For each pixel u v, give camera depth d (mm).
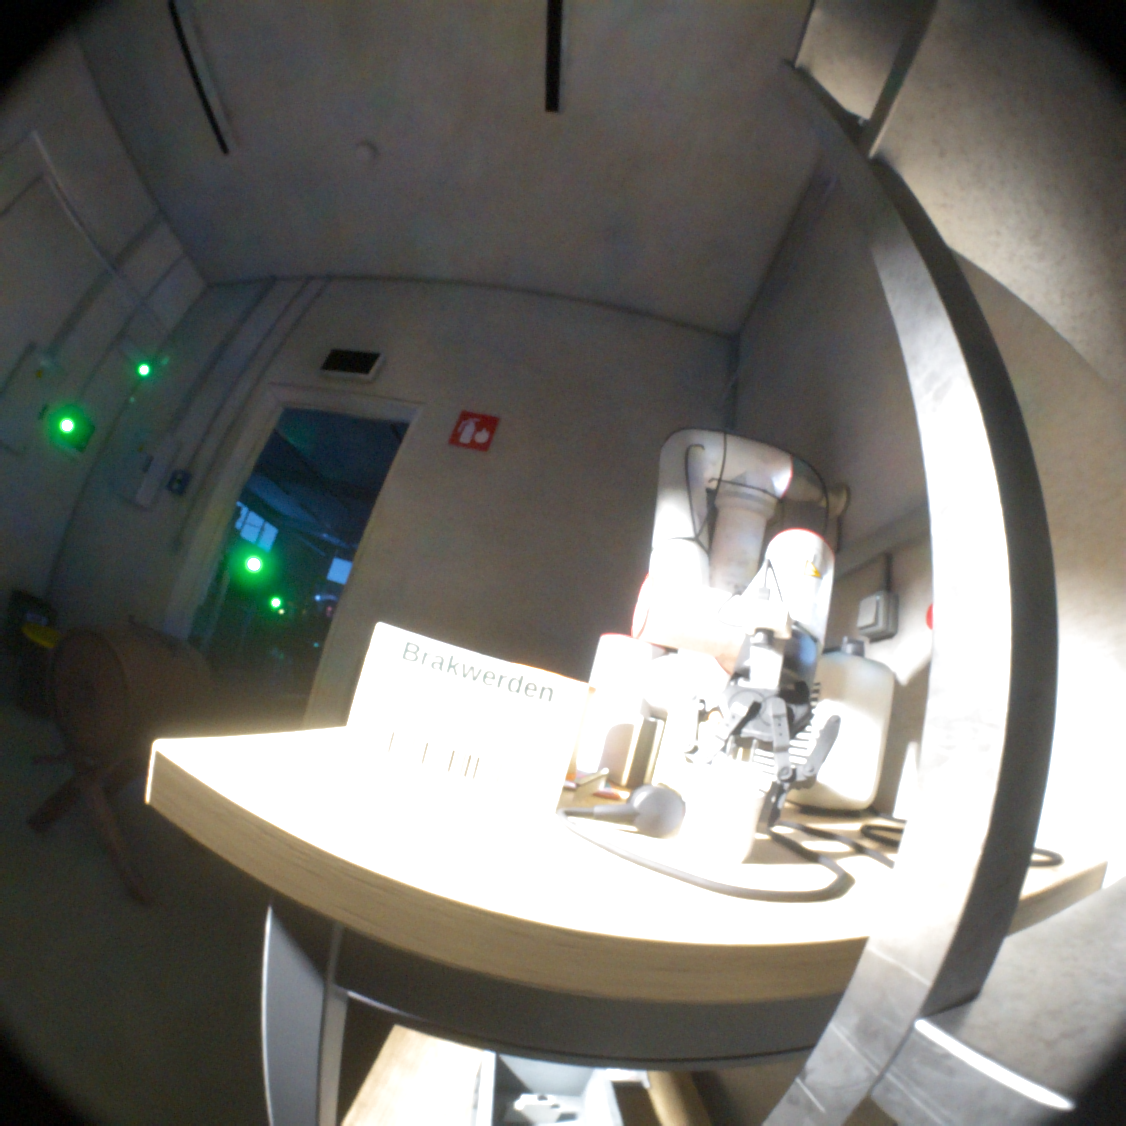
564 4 668
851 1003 65
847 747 475
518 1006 165
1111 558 219
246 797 146
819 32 189
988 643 78
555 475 1906
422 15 731
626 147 1307
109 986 271
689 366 2118
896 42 149
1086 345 153
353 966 166
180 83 689
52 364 1224
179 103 815
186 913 700
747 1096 350
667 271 1902
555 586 1769
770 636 303
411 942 130
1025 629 71
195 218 1689
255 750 208
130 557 1721
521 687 316
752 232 1539
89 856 605
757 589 324
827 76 246
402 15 717
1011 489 83
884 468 724
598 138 1290
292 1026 137
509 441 1948
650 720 514
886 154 138
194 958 554
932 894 64
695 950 133
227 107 973
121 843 655
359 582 1743
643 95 1054
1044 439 328
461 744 298
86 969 258
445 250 2035
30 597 1453
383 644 304
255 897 974
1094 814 161
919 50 63
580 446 1952
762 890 179
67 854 532
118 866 610
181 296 2136
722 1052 152
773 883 206
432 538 1807
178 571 1716
